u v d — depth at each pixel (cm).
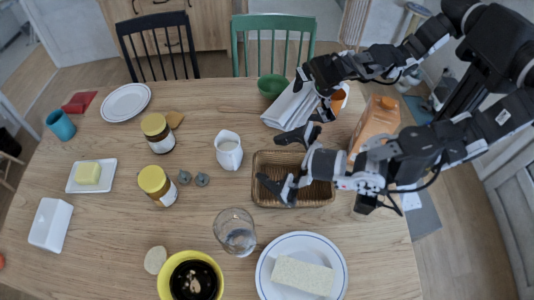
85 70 225.7
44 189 59.3
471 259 109.2
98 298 43.2
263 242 52.9
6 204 129.2
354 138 60.3
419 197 87.4
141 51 203.5
